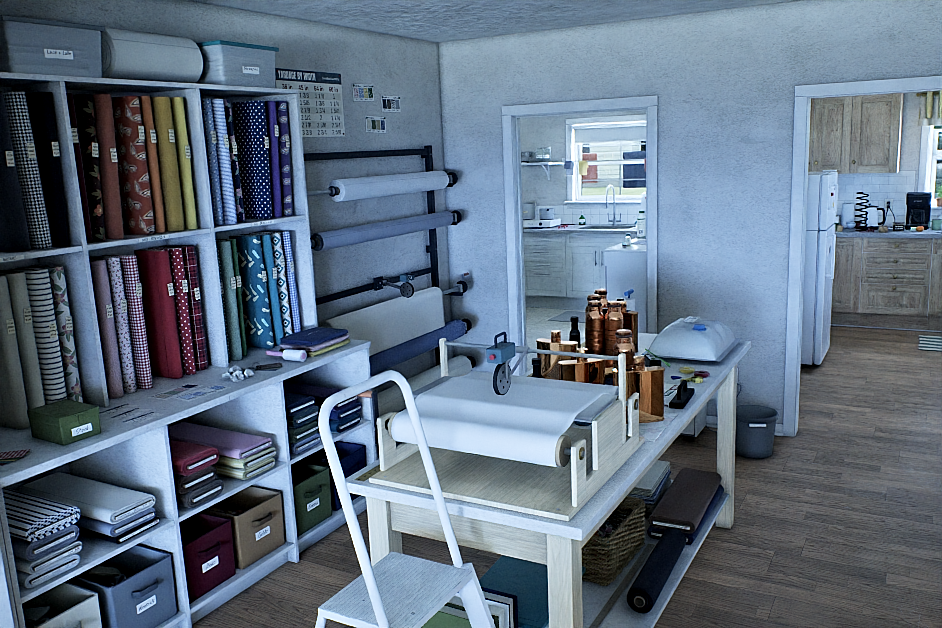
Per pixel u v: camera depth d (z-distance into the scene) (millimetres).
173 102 3486
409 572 2095
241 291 4063
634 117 9013
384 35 5195
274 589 3558
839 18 4528
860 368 6489
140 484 3201
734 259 5059
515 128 5644
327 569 3710
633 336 3682
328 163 4798
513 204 5707
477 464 2434
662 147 5138
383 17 4568
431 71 5695
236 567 3549
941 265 7373
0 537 2493
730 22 4803
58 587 3023
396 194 5062
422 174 5245
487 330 6019
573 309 9271
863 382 6125
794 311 4937
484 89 5650
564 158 9510
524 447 2152
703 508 3517
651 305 5362
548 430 2178
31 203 2966
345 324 4556
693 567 3591
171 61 3440
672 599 3348
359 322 4661
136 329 3388
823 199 6240
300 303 4299
